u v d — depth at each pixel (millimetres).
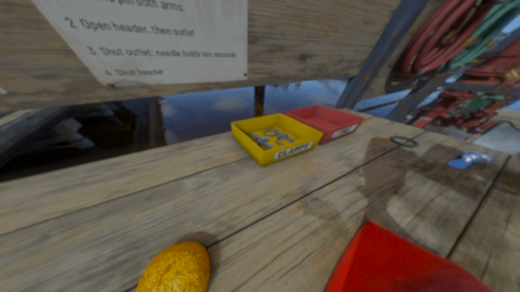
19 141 2093
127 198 238
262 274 156
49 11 155
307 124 375
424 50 485
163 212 217
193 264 143
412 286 135
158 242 182
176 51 229
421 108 1281
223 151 353
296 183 265
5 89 180
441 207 224
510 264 163
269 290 145
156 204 229
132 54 209
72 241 183
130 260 166
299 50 330
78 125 3144
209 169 303
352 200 235
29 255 171
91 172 291
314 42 332
